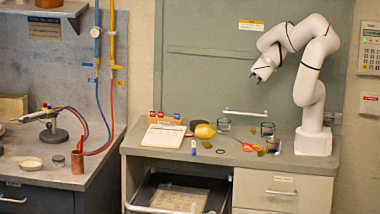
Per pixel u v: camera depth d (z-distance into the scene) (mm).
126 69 3740
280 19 3538
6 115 3790
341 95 3582
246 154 3445
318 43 3229
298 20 3524
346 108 3622
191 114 3746
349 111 3624
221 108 3711
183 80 3704
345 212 3774
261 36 3478
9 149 3540
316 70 3252
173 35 3648
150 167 3819
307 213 3426
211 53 3635
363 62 3514
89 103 3825
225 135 3619
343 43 3511
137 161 3730
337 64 3551
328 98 3605
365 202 3740
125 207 3352
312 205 3410
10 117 3790
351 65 3559
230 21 3581
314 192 3391
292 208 3431
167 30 3646
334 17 3491
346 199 3753
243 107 3690
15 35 3791
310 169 3357
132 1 3654
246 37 3590
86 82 3796
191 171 3808
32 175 3322
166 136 3556
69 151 3544
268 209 3453
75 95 3826
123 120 3820
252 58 3608
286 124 3677
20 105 3763
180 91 3722
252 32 3578
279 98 3647
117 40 3706
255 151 3475
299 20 3523
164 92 3738
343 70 3547
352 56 3546
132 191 3689
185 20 3617
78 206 3337
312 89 3291
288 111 3657
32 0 3703
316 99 3366
